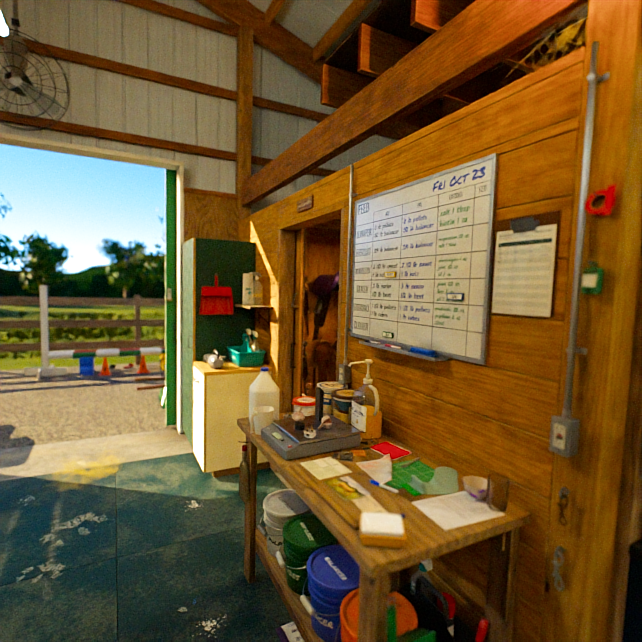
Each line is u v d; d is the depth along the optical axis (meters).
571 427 1.155
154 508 2.846
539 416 1.288
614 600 1.186
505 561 1.341
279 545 1.979
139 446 3.929
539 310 1.276
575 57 1.174
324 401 2.235
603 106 1.109
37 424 4.456
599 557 1.154
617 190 1.080
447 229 1.616
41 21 3.617
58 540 2.463
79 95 3.791
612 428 1.128
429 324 1.715
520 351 1.346
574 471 1.190
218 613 1.946
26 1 3.561
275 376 3.409
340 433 1.766
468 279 1.523
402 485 1.448
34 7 3.588
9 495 2.964
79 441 4.011
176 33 4.114
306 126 4.825
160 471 3.415
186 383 4.014
